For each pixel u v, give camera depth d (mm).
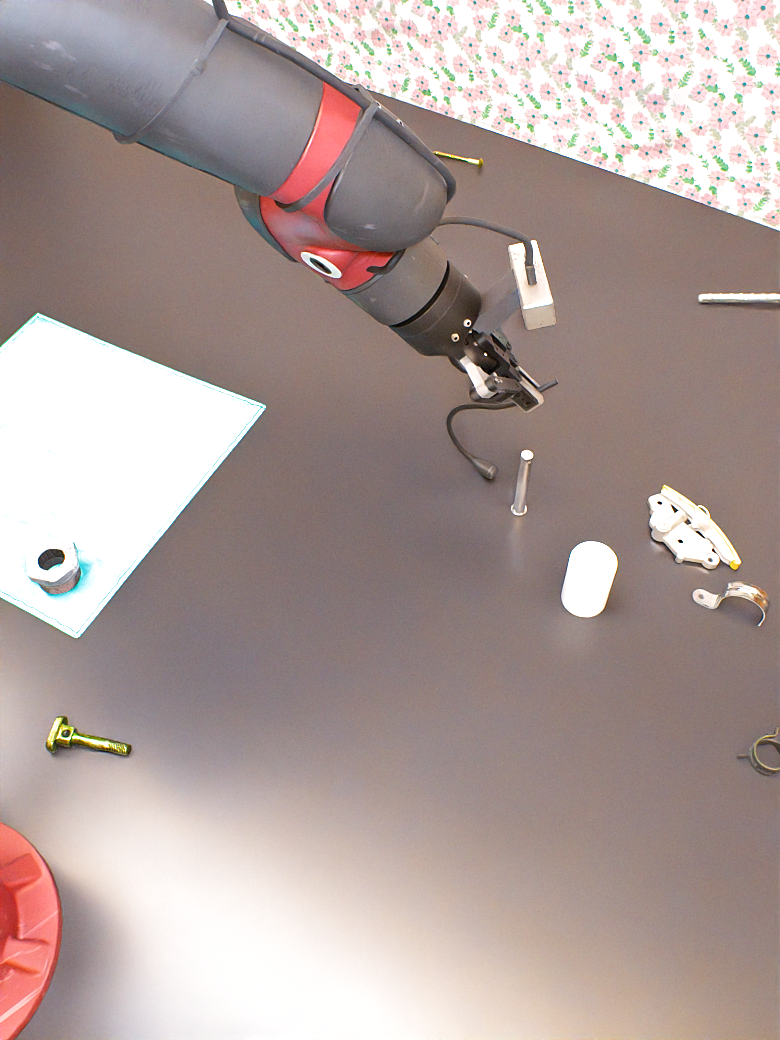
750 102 1183
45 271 1245
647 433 1083
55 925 780
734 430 1085
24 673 921
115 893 805
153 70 530
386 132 625
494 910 795
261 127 572
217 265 1248
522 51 1297
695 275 1231
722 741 877
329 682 914
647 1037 740
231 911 796
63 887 807
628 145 1312
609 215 1300
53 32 500
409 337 859
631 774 860
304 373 1139
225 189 1338
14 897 790
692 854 820
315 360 1150
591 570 949
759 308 1197
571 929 786
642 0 1165
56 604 963
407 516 1021
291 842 829
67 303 1211
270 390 1124
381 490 1041
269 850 825
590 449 1071
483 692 907
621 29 1204
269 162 588
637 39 1203
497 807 845
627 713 894
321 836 831
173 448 1075
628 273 1234
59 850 825
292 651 933
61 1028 745
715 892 801
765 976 763
